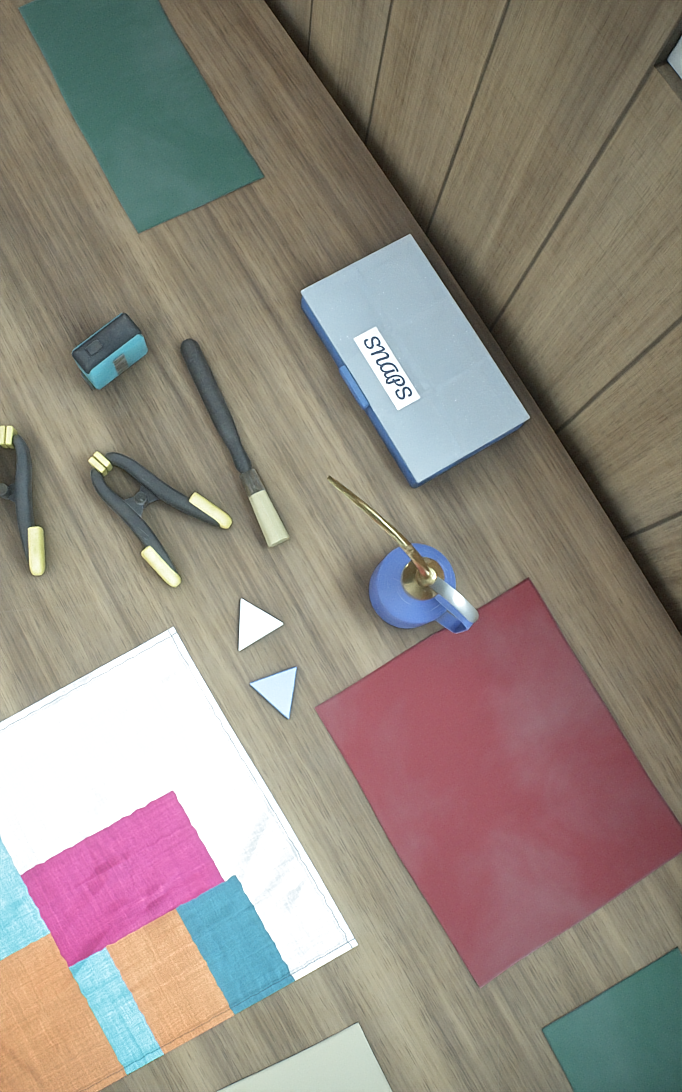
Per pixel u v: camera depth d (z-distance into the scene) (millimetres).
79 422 1023
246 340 1046
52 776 938
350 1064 875
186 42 1136
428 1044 880
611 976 894
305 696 958
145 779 938
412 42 909
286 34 1139
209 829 927
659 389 820
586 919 907
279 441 1019
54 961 896
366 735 948
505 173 878
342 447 1018
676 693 959
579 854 921
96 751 944
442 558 915
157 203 1083
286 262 1067
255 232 1076
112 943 901
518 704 956
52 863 918
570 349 938
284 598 981
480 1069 874
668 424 834
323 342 1039
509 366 1040
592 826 927
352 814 931
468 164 937
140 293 1058
